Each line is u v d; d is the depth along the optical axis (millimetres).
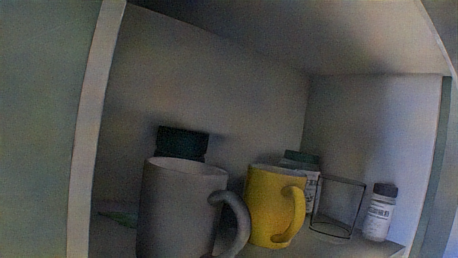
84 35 67
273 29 371
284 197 300
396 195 364
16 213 62
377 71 434
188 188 204
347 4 250
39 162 65
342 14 275
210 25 401
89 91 86
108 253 227
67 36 65
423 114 367
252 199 314
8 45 56
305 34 362
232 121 480
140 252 219
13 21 56
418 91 376
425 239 354
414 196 365
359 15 265
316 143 555
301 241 348
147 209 213
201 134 347
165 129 342
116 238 261
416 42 279
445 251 625
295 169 445
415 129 377
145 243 214
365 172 450
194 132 341
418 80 377
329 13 281
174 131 336
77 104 70
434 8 714
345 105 503
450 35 671
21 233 63
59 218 70
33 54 60
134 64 371
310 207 460
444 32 689
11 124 60
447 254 618
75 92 68
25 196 64
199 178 206
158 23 380
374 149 440
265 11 317
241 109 488
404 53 324
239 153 499
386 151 419
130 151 386
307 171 442
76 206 88
